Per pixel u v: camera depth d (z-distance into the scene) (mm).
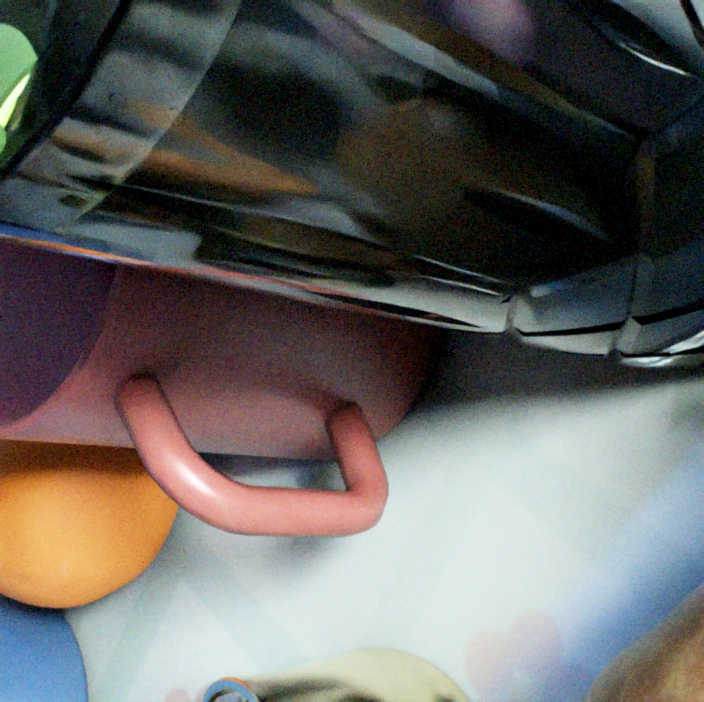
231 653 306
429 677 255
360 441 251
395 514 274
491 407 259
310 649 286
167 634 325
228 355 229
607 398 239
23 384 263
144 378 219
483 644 251
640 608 227
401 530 272
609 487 236
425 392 273
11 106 140
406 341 261
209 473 210
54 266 282
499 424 257
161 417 214
